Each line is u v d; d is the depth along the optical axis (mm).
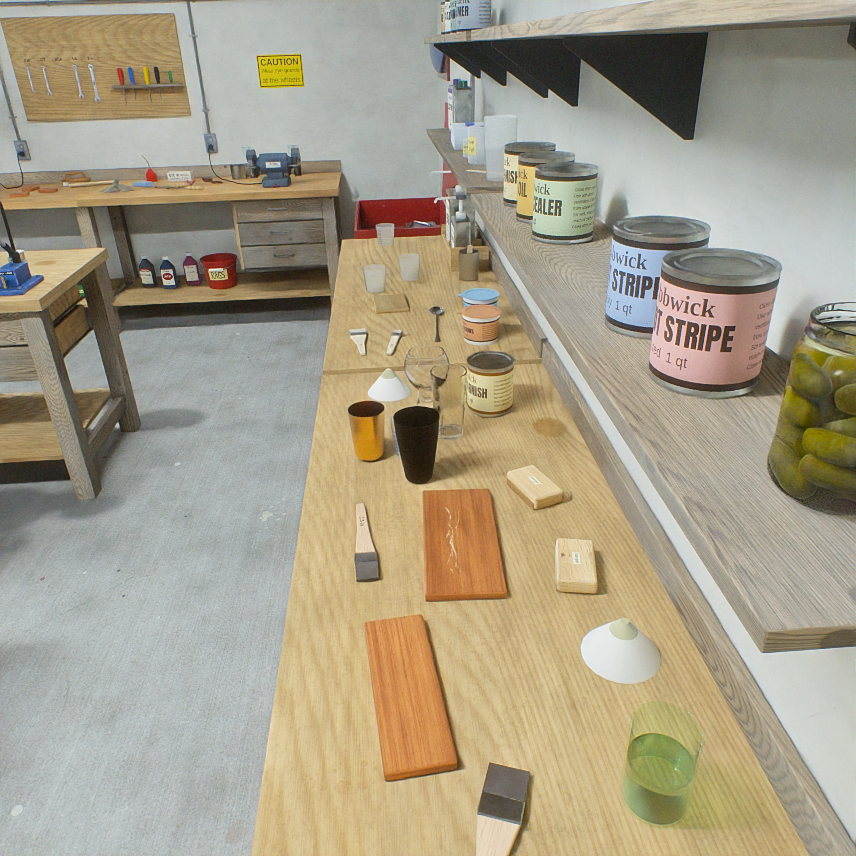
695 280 658
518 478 1378
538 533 1271
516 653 1023
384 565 1205
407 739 883
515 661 1010
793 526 515
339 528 1301
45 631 2354
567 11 1578
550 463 1481
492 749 885
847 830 727
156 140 4873
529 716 927
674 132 972
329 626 1081
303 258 4678
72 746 1959
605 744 887
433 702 931
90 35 4537
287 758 882
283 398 3875
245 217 4528
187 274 5008
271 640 2289
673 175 1062
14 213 5032
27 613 2432
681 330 685
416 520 1316
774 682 855
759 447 615
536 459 1497
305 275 5182
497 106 2544
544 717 925
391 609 1110
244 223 4551
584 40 908
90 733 1995
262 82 4748
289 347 4535
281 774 863
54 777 1876
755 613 440
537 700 949
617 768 857
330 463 1506
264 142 4927
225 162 4970
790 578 466
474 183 1815
